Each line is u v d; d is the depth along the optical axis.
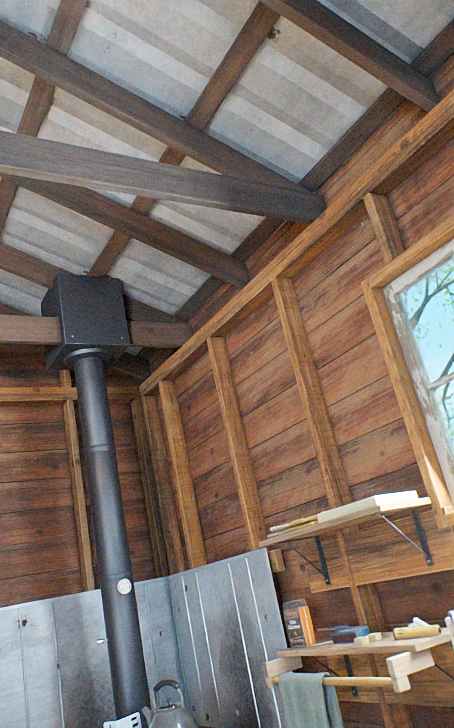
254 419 2.941
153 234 2.818
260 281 2.765
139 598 3.293
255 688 2.661
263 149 2.463
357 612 2.202
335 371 2.464
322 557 2.362
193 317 3.480
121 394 3.788
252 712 2.676
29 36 2.155
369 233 2.320
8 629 2.933
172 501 3.619
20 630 2.953
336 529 2.257
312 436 2.436
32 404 3.558
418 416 2.028
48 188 2.635
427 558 1.941
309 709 1.935
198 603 3.103
